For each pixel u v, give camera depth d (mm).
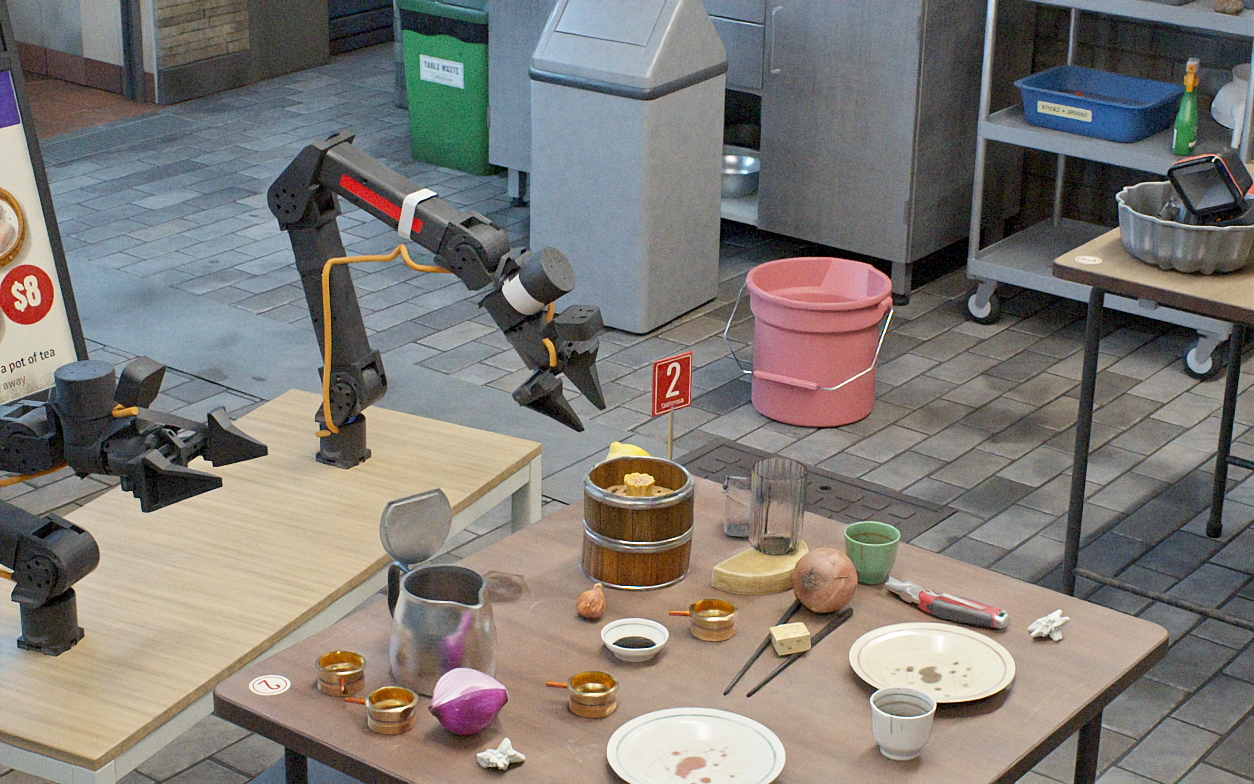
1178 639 4249
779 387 5133
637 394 5314
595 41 5515
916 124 5688
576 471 4896
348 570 2753
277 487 2971
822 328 5038
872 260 6257
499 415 5177
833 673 2533
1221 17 5153
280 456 3064
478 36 6739
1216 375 5507
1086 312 5905
